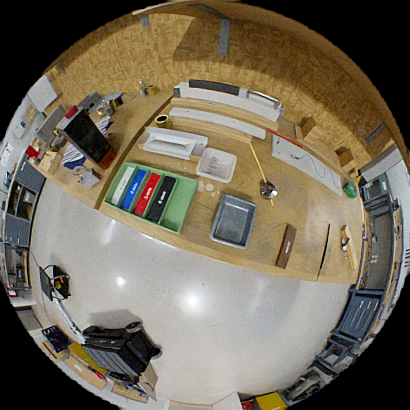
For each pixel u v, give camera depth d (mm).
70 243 1041
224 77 311
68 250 1017
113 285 981
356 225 286
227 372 718
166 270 1054
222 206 261
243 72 266
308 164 314
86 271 985
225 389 563
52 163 275
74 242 1050
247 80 295
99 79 287
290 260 259
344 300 900
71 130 136
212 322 940
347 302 876
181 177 277
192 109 337
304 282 1031
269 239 270
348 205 304
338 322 784
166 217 271
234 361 783
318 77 135
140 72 307
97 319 838
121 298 954
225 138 333
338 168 332
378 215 862
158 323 914
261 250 264
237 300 1001
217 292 1019
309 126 298
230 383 623
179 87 315
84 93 352
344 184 327
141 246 1094
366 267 832
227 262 257
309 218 285
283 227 277
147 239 1112
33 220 1034
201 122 321
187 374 700
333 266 251
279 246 267
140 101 388
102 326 819
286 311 954
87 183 266
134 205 270
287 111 350
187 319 943
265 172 310
